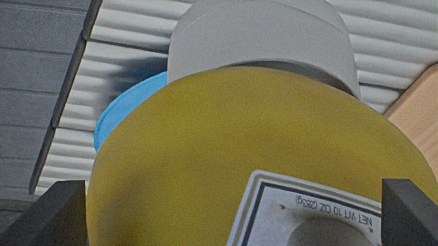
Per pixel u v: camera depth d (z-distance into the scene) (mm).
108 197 141
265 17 169
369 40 538
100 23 495
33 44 1592
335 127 153
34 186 644
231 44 165
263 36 165
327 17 179
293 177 142
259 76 153
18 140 1857
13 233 103
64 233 119
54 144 599
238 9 171
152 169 136
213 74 150
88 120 579
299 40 167
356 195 148
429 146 642
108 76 539
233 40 166
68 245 121
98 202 143
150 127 141
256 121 145
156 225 128
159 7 489
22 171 1968
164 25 503
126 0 481
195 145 139
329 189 145
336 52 172
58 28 1562
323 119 152
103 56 521
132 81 546
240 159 140
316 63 164
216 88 147
